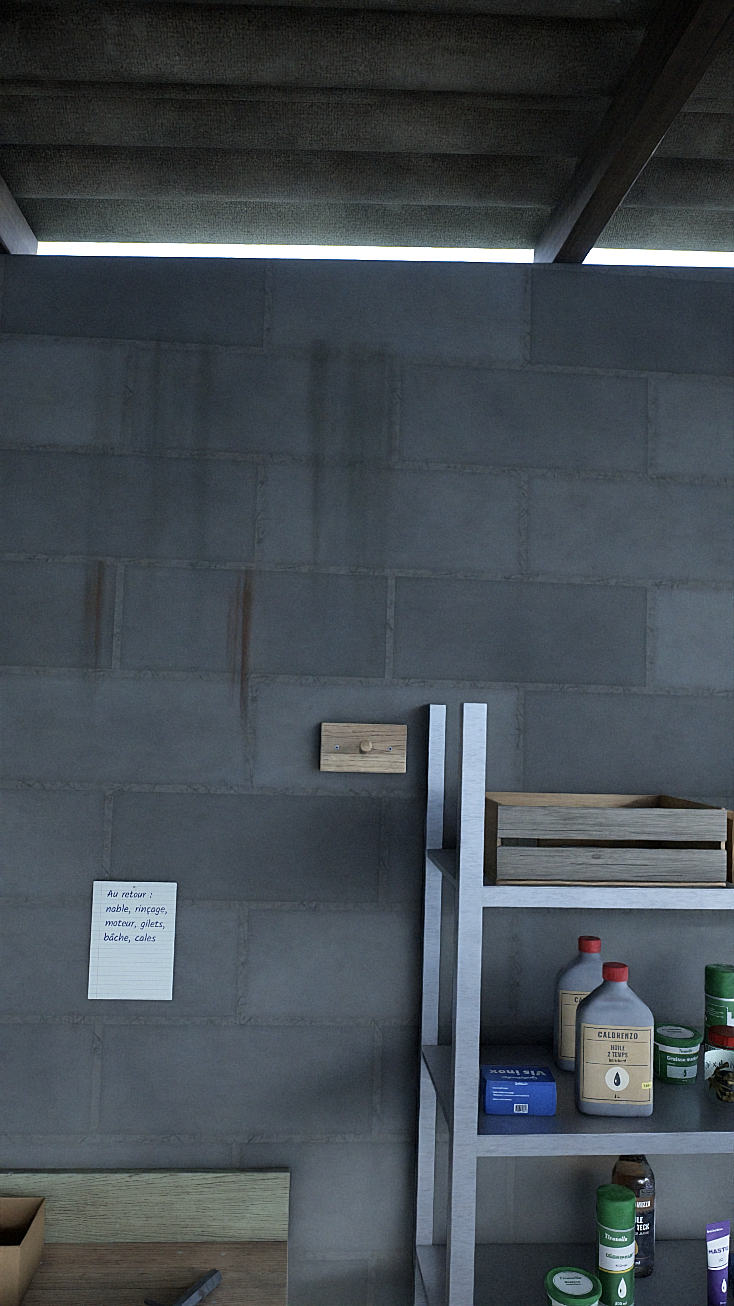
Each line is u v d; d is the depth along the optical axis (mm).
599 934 1775
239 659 1757
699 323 1880
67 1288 1507
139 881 1713
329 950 1732
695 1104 1489
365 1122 1714
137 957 1697
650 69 1366
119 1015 1693
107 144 1647
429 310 1836
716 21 1213
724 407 1871
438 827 1760
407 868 1754
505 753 1785
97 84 1556
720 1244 1521
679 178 1857
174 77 1473
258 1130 1698
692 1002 1780
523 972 1758
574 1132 1377
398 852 1755
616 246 2072
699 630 1834
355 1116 1714
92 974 1688
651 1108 1437
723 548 1850
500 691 1793
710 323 1882
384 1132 1716
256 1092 1703
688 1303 1546
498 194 1853
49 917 1695
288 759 1751
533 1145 1364
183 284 1800
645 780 1803
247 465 1784
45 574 1739
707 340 1879
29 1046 1676
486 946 1756
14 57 1429
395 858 1754
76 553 1746
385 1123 1717
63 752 1718
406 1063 1728
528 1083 1434
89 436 1764
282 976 1721
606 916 1778
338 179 1811
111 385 1774
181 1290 1512
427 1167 1714
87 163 1757
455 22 1433
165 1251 1621
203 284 1803
